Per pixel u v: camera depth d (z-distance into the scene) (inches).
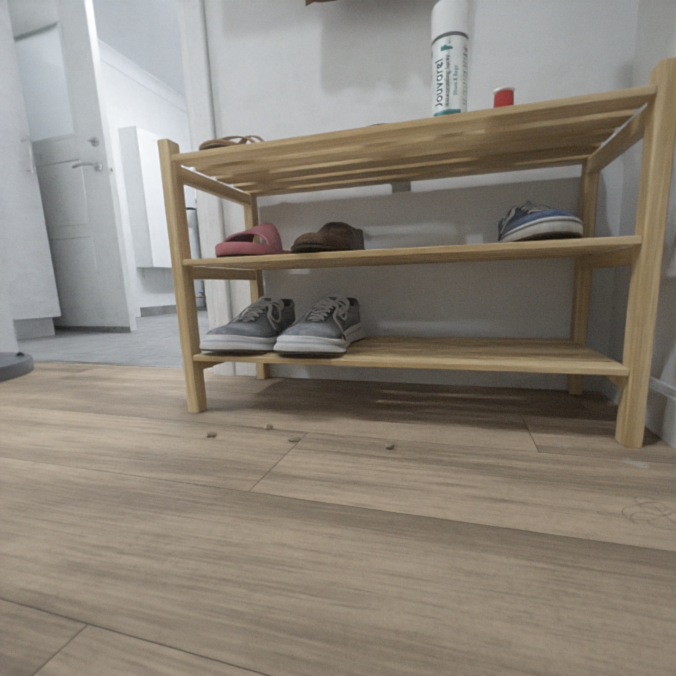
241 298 38.22
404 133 21.14
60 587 11.70
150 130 133.12
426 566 12.15
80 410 29.12
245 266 29.82
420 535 13.65
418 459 19.54
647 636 9.58
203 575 12.03
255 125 34.63
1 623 10.48
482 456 19.68
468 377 32.99
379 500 15.93
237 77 34.29
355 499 16.06
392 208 32.62
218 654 9.42
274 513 15.22
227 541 13.62
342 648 9.49
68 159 78.99
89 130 76.05
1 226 69.15
